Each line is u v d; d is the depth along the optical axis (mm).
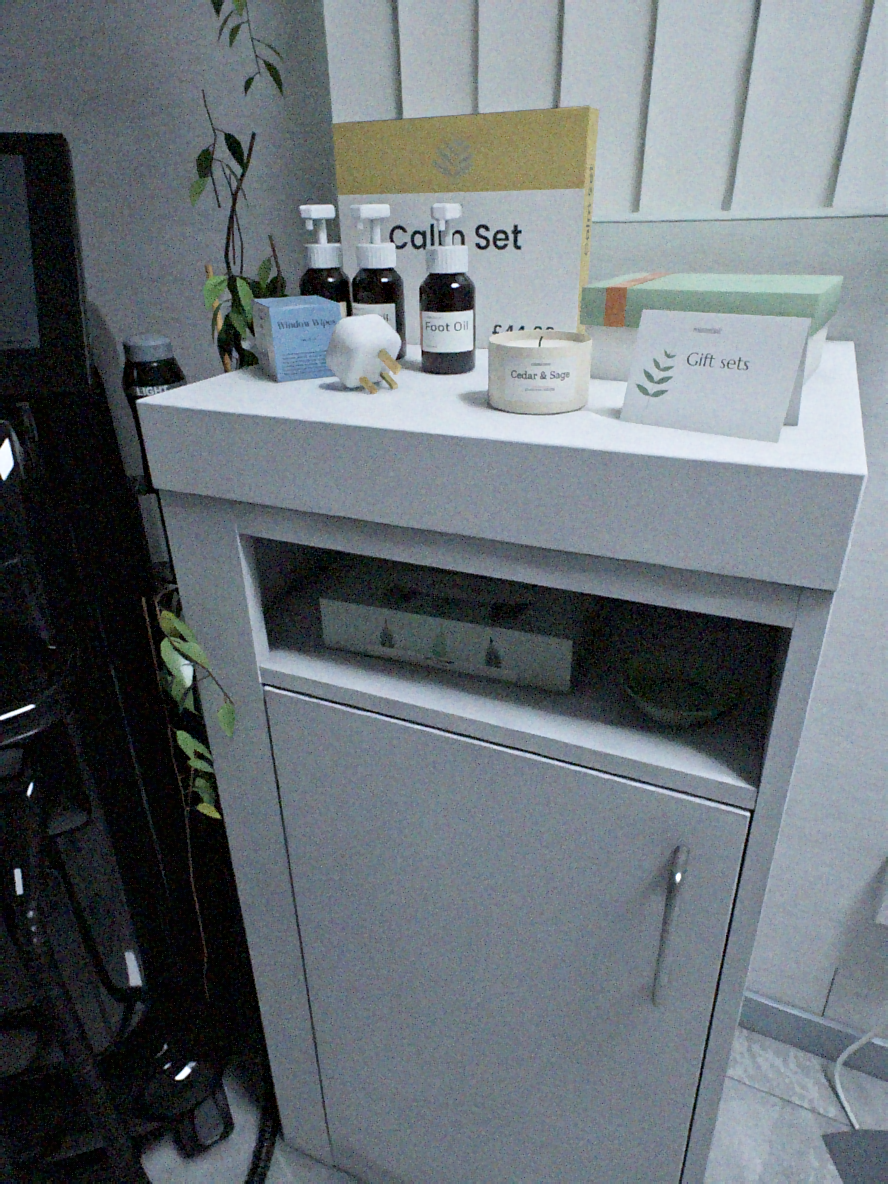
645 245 786
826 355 687
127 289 1075
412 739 629
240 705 702
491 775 610
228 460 579
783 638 560
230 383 641
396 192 735
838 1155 1024
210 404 576
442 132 695
